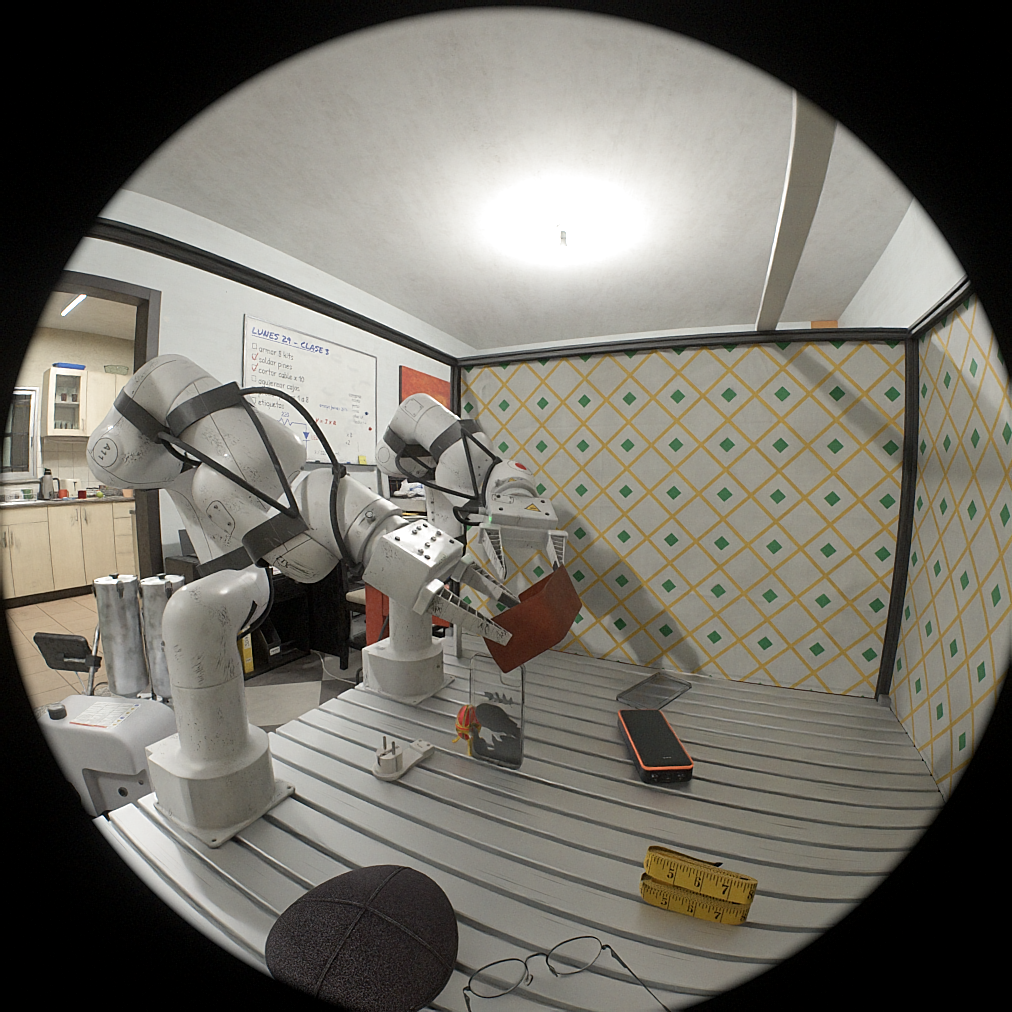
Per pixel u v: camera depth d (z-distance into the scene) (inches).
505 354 40.18
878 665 30.44
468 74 54.93
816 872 16.03
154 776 17.99
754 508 33.48
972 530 20.26
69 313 127.92
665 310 147.84
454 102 60.76
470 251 110.96
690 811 20.38
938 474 24.67
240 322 99.81
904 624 28.44
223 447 16.75
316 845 17.99
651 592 37.28
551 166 76.75
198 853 16.24
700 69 50.45
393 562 16.83
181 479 20.30
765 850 17.48
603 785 22.58
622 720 27.12
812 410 31.20
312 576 17.70
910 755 22.94
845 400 30.19
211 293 92.31
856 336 28.83
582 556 39.53
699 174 76.01
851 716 28.61
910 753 23.14
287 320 111.82
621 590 38.32
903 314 85.35
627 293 135.27
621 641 38.68
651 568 37.12
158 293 81.53
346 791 21.88
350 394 133.90
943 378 23.65
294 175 76.90
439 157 74.31
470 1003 11.27
